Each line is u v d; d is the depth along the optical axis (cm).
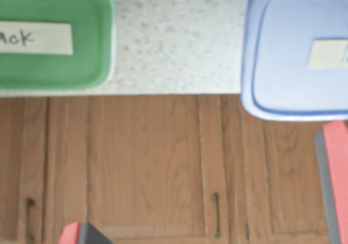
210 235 157.9
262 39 30.9
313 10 29.1
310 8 28.9
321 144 9.9
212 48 39.7
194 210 160.2
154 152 164.4
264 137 169.6
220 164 164.7
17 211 156.4
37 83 34.3
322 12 29.2
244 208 163.4
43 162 160.5
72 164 161.0
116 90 43.5
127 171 161.9
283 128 170.2
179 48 39.5
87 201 159.0
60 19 29.5
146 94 170.0
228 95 174.3
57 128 167.0
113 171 161.6
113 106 167.9
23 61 32.4
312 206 163.2
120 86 43.1
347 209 8.8
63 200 159.7
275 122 170.6
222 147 166.5
